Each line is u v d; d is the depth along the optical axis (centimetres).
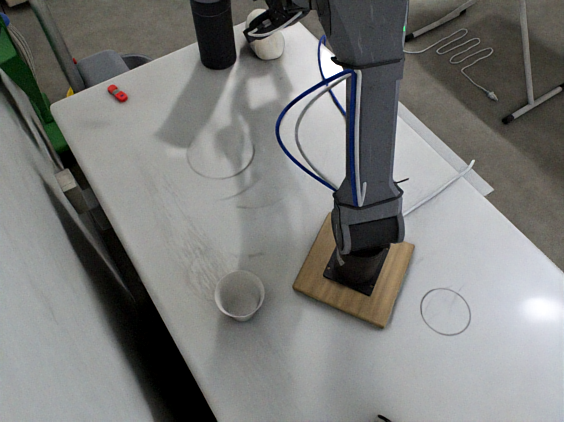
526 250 76.2
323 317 71.0
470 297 72.3
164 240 78.2
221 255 76.6
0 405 25.9
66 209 111.2
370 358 67.8
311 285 72.3
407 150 87.0
